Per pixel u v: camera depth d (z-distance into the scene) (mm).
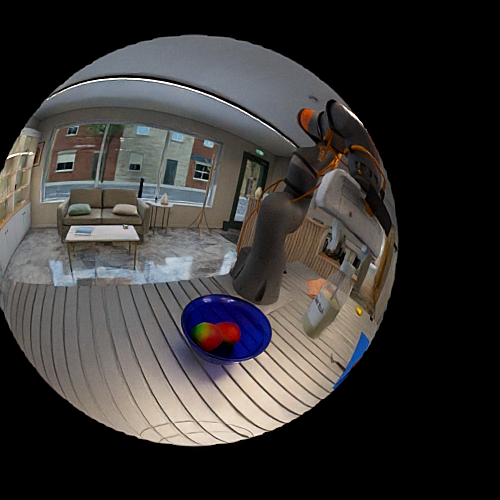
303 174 497
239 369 377
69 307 438
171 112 2789
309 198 552
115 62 636
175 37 276
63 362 235
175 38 310
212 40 355
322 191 193
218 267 2622
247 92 1421
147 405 226
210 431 153
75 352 295
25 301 331
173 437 117
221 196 4276
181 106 2400
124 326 472
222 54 653
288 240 2132
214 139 3642
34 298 379
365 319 484
